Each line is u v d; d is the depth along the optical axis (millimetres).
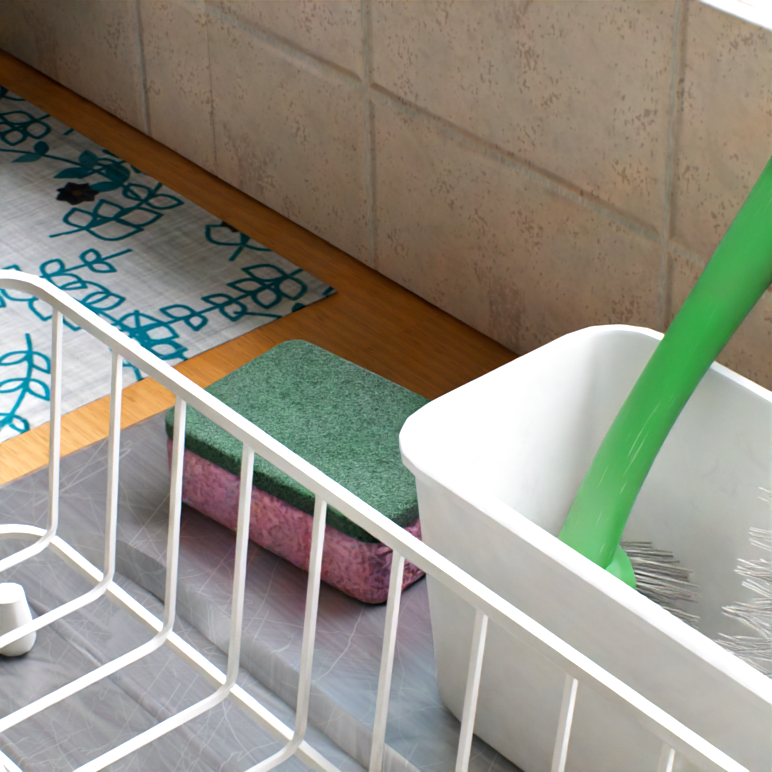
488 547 582
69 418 781
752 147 671
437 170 800
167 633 650
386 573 680
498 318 805
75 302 646
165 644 651
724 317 607
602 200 735
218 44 882
